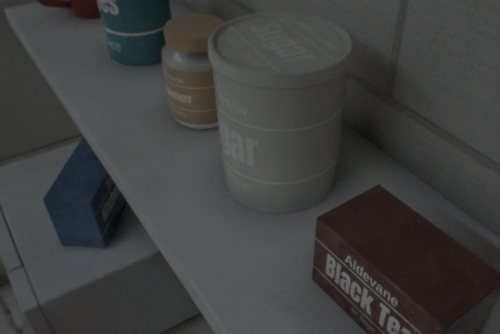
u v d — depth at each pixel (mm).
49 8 891
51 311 919
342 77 440
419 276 353
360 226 389
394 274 354
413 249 372
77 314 962
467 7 427
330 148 484
